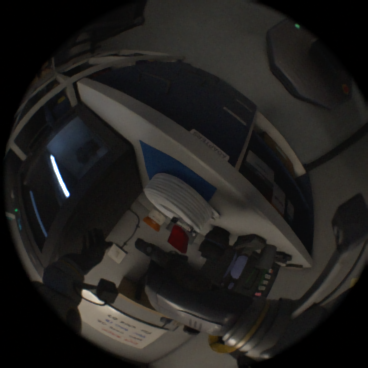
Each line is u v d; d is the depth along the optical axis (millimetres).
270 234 190
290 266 260
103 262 354
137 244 111
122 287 273
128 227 491
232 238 350
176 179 203
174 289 63
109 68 273
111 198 261
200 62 498
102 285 53
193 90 278
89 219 190
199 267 534
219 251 267
